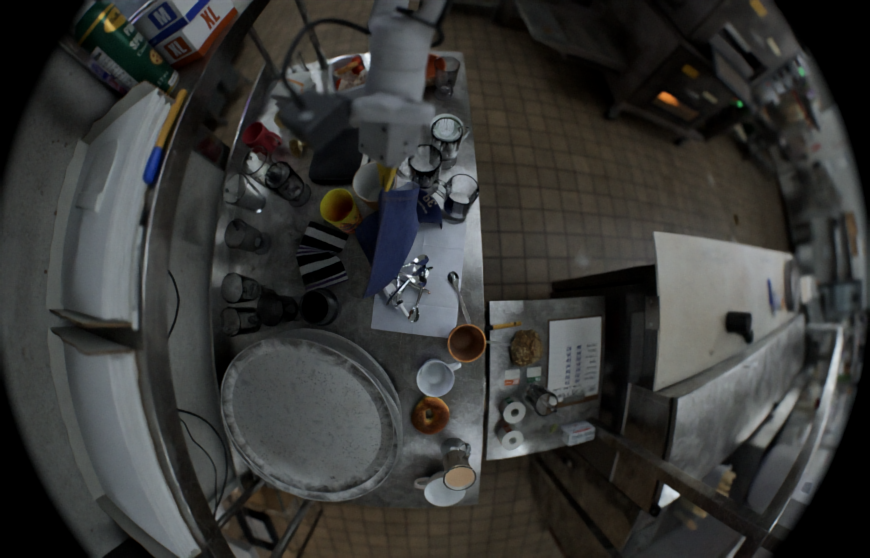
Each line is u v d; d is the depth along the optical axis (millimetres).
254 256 652
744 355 523
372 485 549
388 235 501
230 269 646
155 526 95
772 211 1838
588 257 1574
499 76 1701
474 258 669
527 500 1396
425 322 650
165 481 140
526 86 1701
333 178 654
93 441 99
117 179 132
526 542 1345
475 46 1735
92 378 113
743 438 406
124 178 141
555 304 790
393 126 290
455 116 684
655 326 589
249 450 492
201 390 506
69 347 111
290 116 207
